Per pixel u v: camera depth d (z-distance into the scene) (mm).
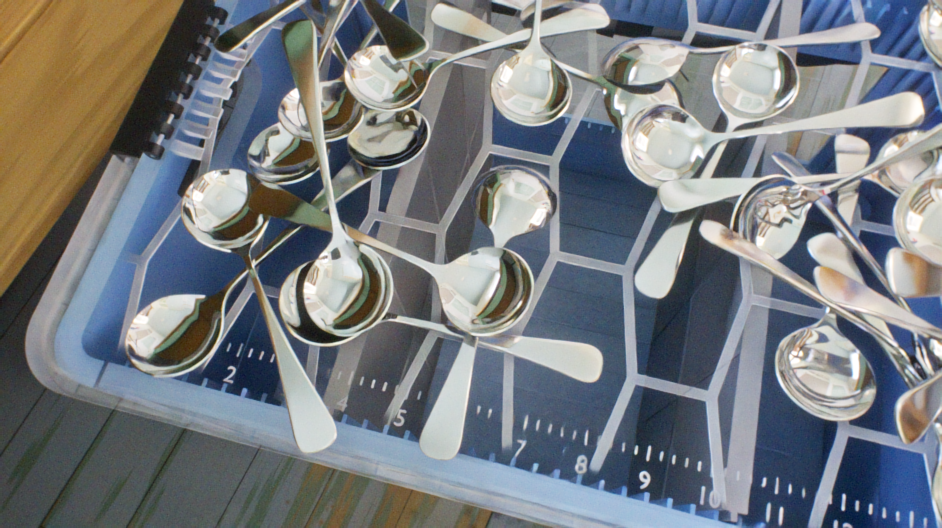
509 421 376
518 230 401
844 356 379
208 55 465
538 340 385
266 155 436
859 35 451
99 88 621
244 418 386
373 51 450
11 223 574
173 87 449
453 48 474
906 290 291
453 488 624
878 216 690
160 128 438
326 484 706
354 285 399
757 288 404
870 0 489
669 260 401
